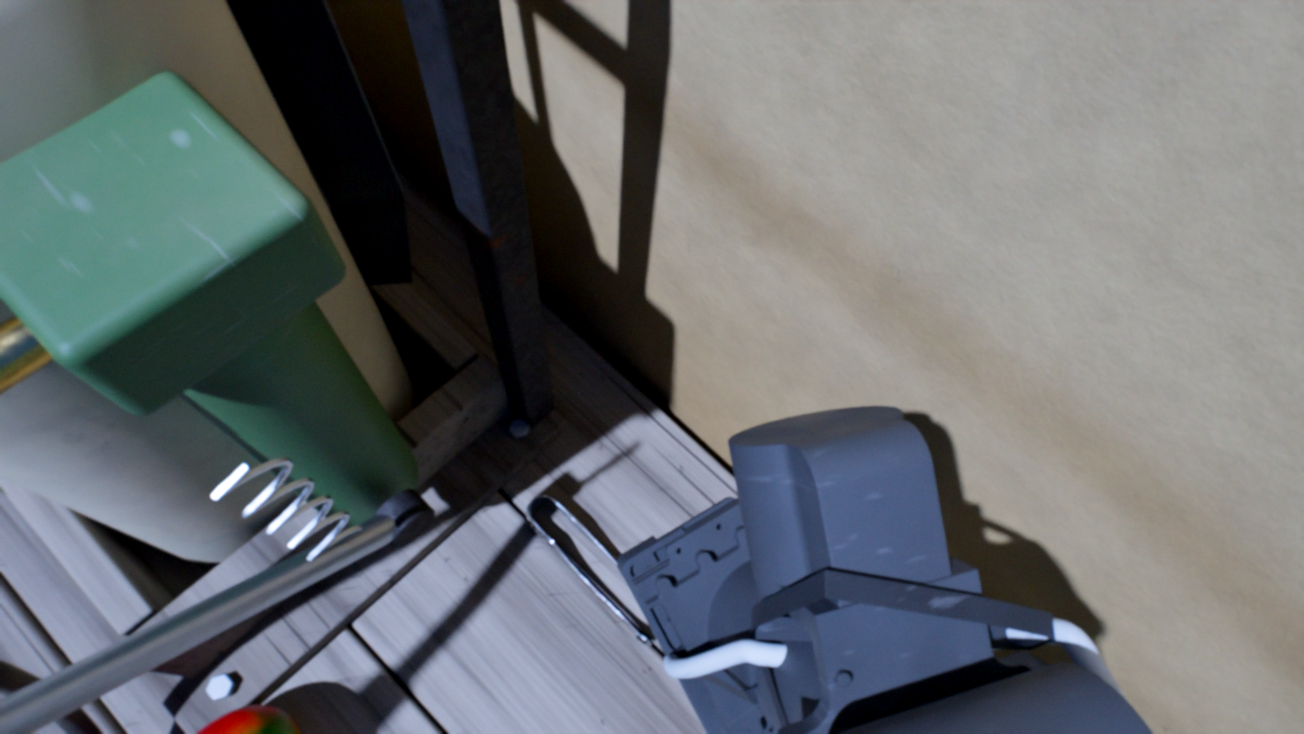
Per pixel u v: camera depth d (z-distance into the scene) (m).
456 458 0.563
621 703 0.524
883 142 0.290
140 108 0.244
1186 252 0.235
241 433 0.314
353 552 0.387
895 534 0.219
